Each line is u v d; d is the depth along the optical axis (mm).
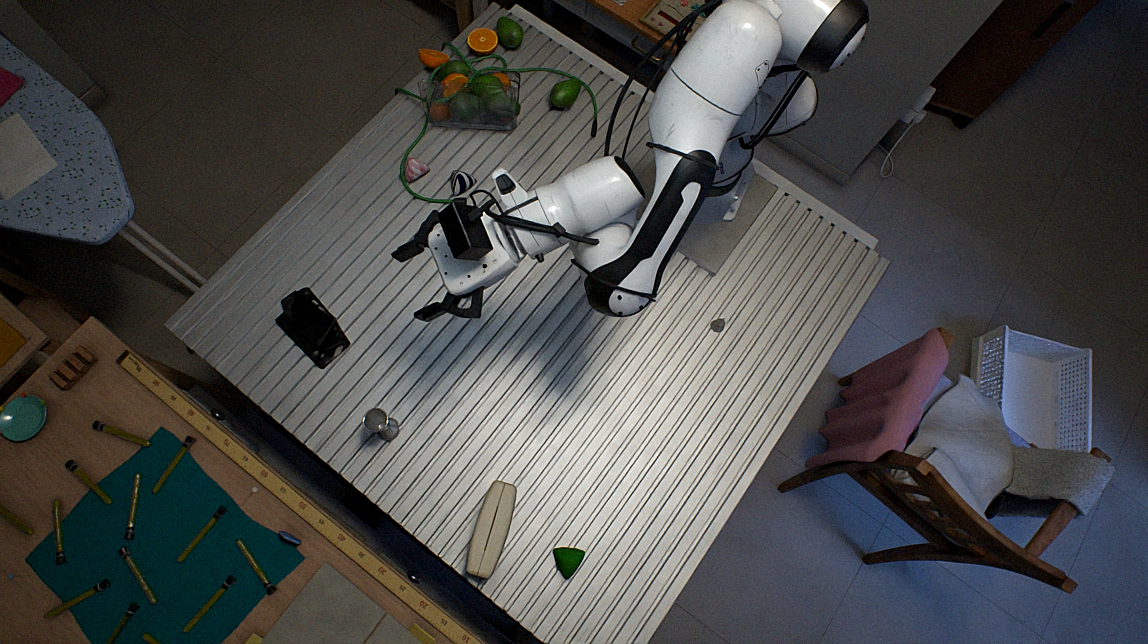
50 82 1464
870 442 1551
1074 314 2404
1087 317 2403
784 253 1443
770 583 2056
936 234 2478
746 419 1322
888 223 2482
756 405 1332
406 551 1901
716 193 1329
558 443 1288
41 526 1218
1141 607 2085
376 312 1353
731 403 1343
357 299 1372
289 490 1258
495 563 1153
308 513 1246
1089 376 2136
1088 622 2063
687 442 1302
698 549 1239
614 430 1314
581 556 1203
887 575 2080
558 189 870
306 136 2471
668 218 825
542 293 1385
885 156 2576
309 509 1249
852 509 2140
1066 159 2621
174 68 2538
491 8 1613
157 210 2346
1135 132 2684
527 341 1352
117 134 2435
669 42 1781
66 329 1921
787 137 2497
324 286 1365
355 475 1249
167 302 2241
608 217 880
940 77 2432
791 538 2102
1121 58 2807
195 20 2614
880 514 2140
